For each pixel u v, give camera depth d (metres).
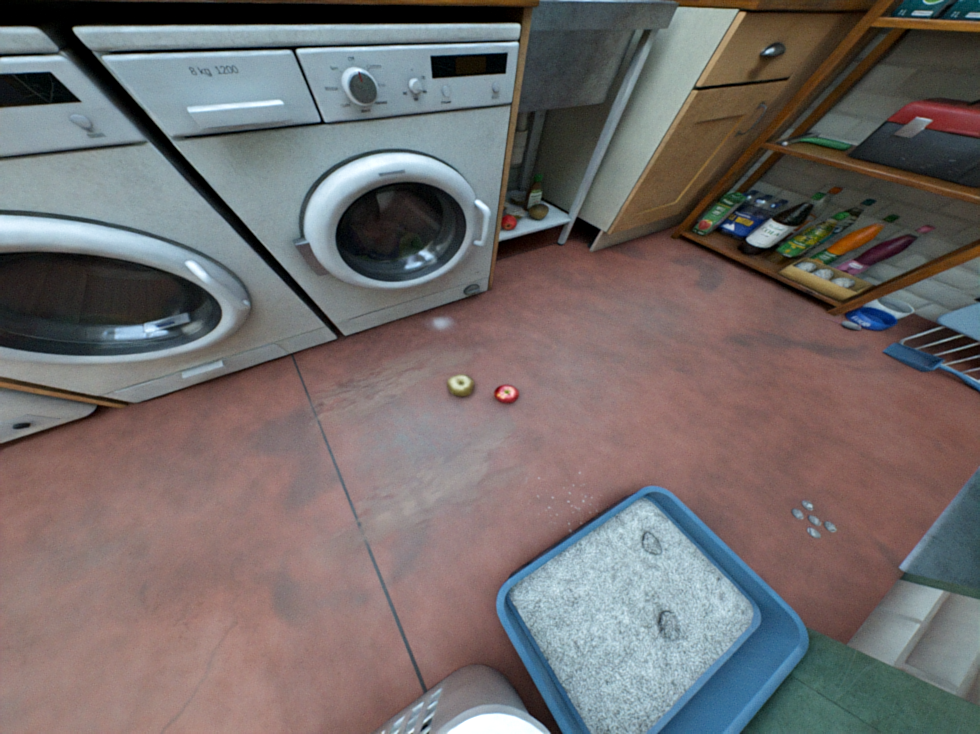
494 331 1.057
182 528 0.656
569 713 0.459
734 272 1.313
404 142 0.550
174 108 0.383
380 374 0.930
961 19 0.685
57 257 0.752
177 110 0.386
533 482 0.731
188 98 0.381
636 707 0.477
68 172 0.393
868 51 0.939
